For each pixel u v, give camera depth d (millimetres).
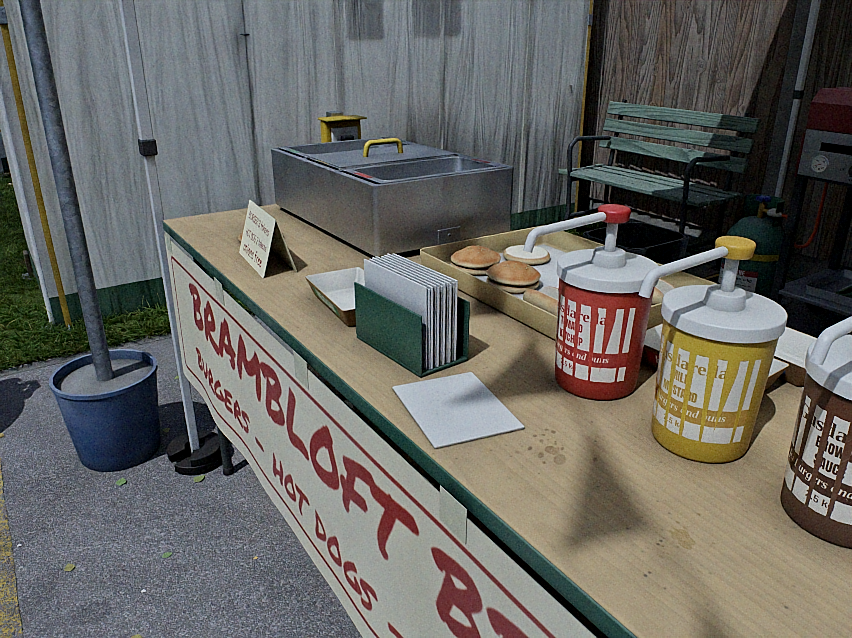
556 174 4344
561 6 3917
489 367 976
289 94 3200
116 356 2151
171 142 2974
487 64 3766
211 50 2941
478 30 3661
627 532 655
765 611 563
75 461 2068
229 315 1343
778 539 644
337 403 956
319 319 1136
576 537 648
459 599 772
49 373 2600
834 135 2511
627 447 789
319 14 3154
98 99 2756
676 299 752
